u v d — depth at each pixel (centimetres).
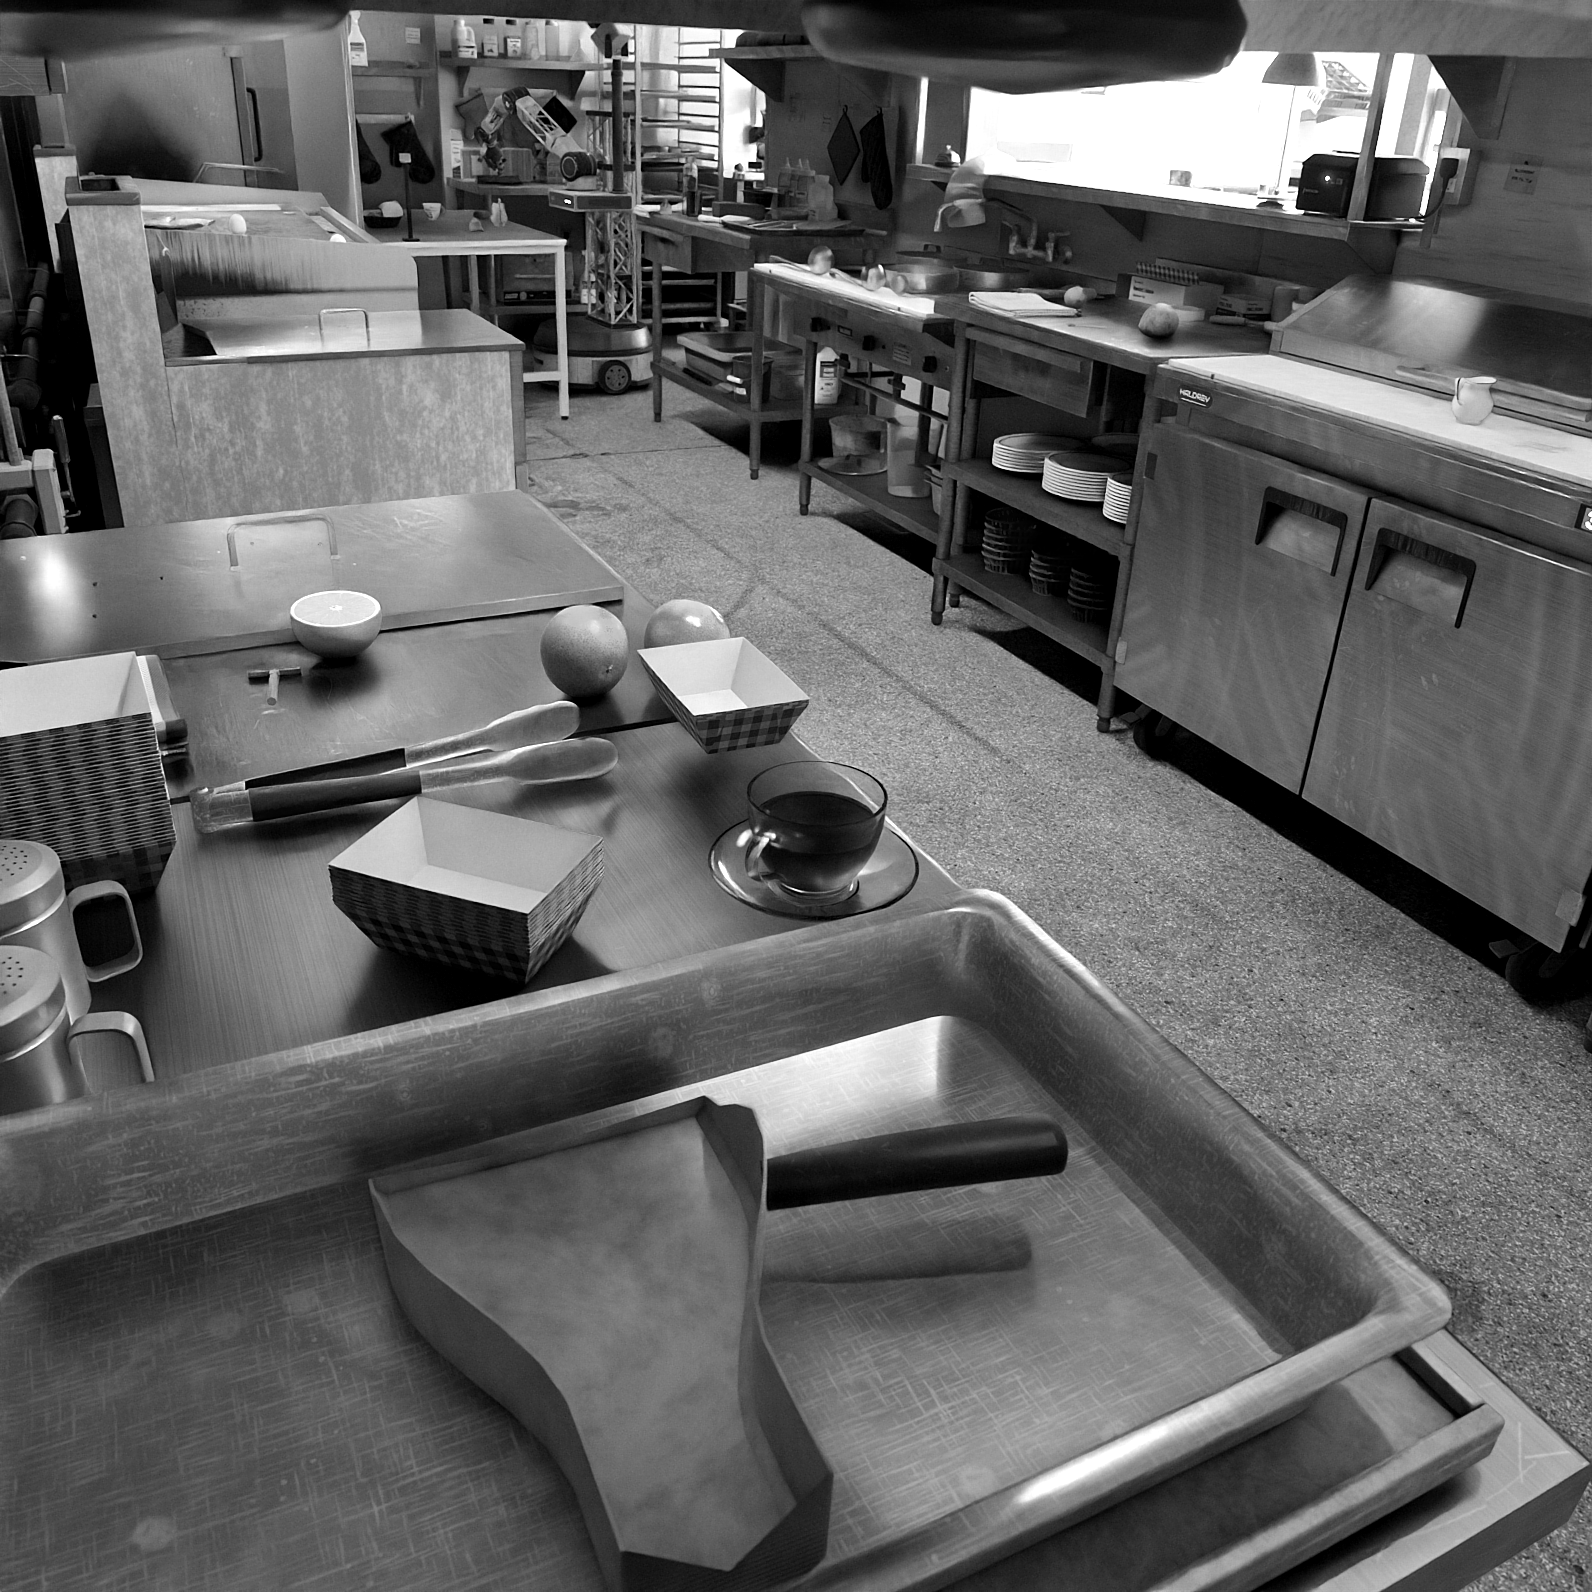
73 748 76.9
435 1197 59.4
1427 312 270.7
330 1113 59.2
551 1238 57.6
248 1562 44.2
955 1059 69.7
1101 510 334.4
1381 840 251.4
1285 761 270.5
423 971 78.6
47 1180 54.4
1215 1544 46.5
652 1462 48.3
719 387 555.9
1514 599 217.4
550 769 99.3
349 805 95.0
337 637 115.7
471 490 296.1
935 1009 72.6
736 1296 55.2
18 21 23.4
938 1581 43.3
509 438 294.8
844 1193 55.5
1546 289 280.3
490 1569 44.5
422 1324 51.8
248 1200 58.4
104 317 250.1
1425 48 39.2
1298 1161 55.0
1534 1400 161.1
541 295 745.6
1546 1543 144.2
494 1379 49.2
